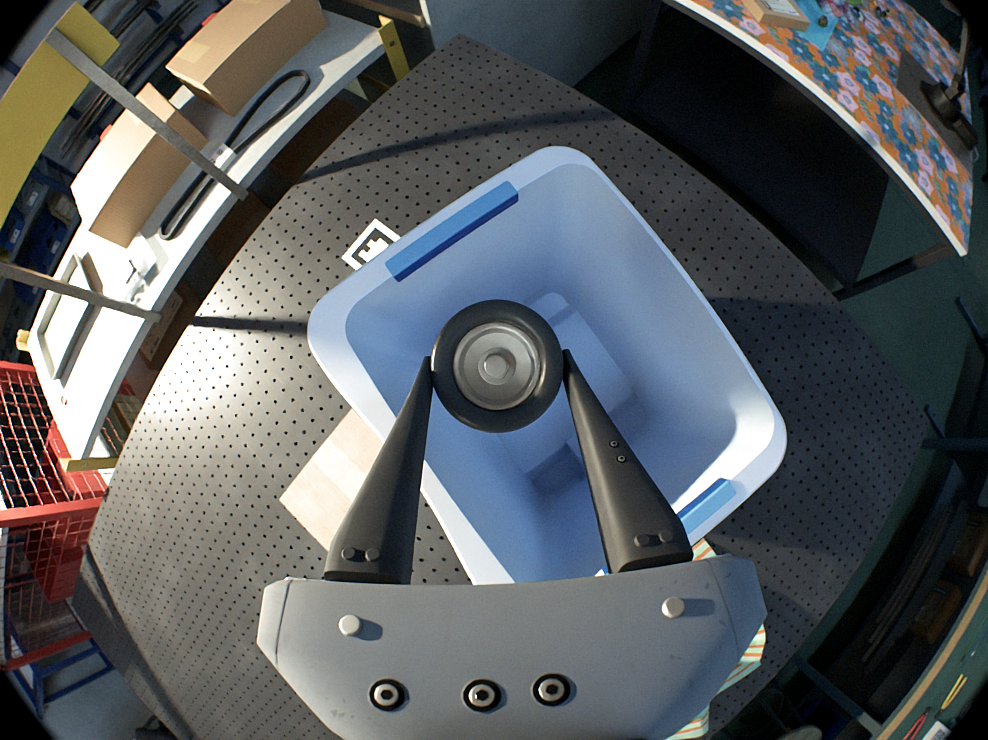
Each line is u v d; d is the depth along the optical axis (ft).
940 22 5.476
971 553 3.233
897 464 1.954
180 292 3.256
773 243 2.156
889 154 2.379
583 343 2.096
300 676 0.258
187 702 2.031
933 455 4.497
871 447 1.986
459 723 0.232
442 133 2.336
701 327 1.121
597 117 2.296
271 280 2.301
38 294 5.482
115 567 2.177
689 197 2.211
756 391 1.029
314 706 0.241
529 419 0.635
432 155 2.322
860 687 3.610
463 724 0.231
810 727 2.775
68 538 2.654
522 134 2.306
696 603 0.299
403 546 0.403
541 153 1.109
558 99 2.323
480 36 2.984
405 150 2.337
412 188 2.305
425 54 2.906
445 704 0.244
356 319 1.140
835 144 4.370
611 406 2.057
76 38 0.719
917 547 3.821
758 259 2.152
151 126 1.394
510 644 0.286
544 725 0.229
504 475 1.675
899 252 4.887
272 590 0.326
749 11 2.590
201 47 1.953
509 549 1.133
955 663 1.803
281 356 2.247
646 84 5.390
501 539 1.134
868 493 1.955
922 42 2.518
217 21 1.983
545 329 0.634
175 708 2.026
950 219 2.282
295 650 0.275
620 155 2.260
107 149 1.922
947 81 2.438
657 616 0.295
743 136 4.441
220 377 2.277
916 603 3.622
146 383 3.543
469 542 1.013
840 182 4.308
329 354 1.083
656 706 0.231
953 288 4.738
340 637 0.287
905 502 4.472
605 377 2.073
